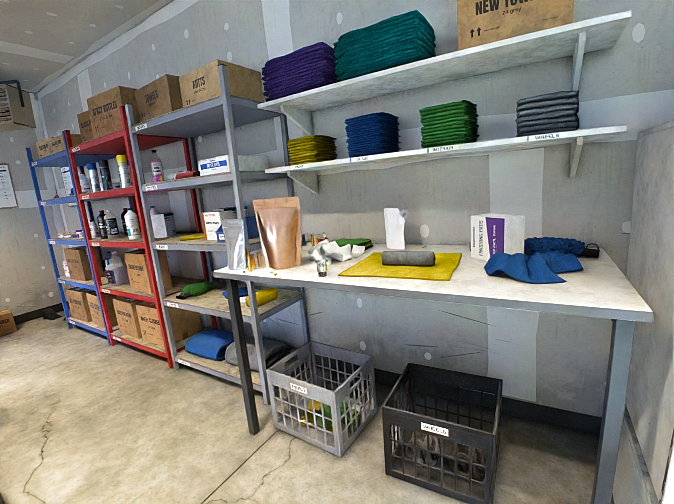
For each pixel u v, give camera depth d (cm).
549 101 110.7
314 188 194.6
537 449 143.7
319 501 129.1
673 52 109.7
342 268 136.0
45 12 221.1
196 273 277.7
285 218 140.3
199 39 222.3
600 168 127.7
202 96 178.3
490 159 147.5
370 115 145.4
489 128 145.1
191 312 268.8
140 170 212.4
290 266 143.8
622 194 125.8
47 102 360.4
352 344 208.9
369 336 201.0
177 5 226.4
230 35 207.9
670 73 111.3
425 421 123.4
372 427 167.5
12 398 215.7
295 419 176.5
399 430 163.8
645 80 115.2
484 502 118.6
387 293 106.9
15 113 304.9
